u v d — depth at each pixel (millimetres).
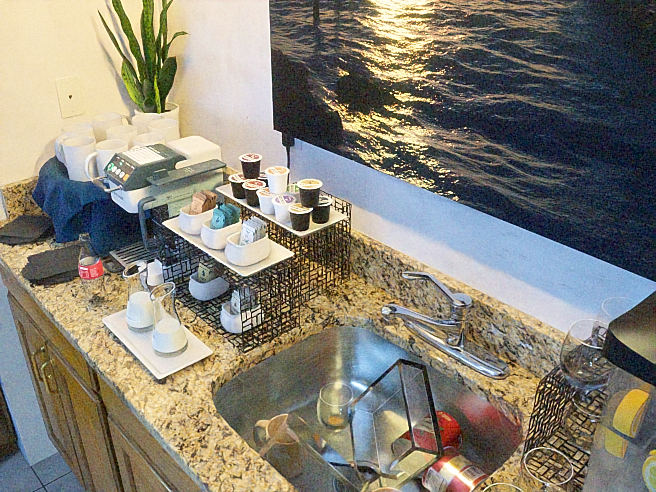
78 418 1650
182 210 1398
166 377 1226
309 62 1417
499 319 1258
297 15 1396
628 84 915
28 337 1809
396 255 1438
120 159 1474
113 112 1926
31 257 1589
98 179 1468
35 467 2172
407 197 1381
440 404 1321
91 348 1301
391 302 1455
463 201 1219
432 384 1322
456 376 1256
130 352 1291
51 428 2042
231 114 1790
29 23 1670
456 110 1162
